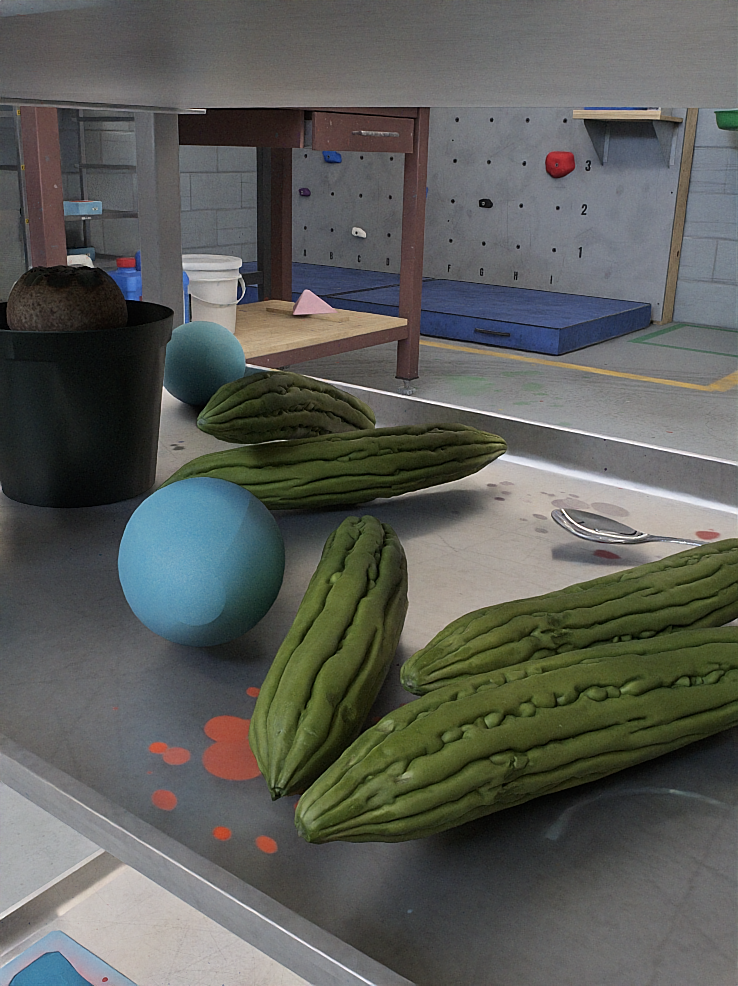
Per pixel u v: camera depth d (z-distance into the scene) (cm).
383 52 25.8
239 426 44.2
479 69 30.1
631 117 412.2
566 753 25.7
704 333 439.7
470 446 51.7
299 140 243.9
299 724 26.1
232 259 262.6
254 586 32.2
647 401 313.3
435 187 509.4
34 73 36.6
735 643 30.3
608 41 21.7
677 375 352.4
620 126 443.5
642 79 31.7
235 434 44.4
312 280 485.7
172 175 72.1
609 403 309.3
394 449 49.4
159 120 70.0
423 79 35.0
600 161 450.3
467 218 502.8
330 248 560.6
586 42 22.0
